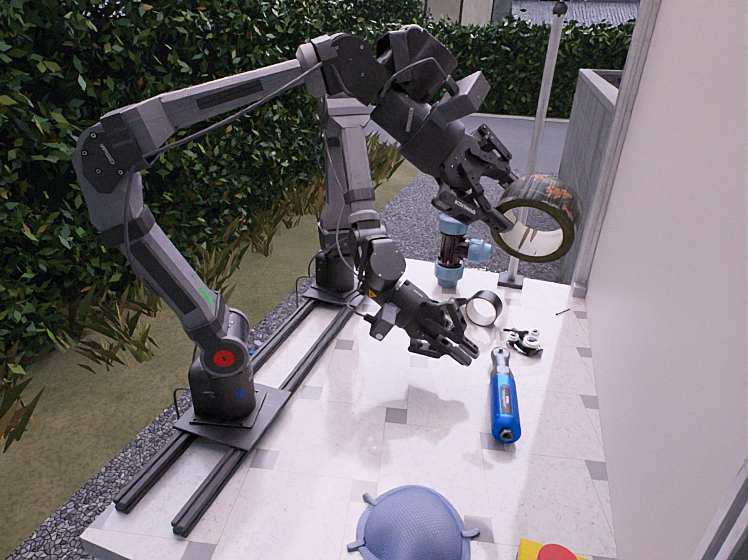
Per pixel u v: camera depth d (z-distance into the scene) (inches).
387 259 28.85
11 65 81.09
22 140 78.99
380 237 29.76
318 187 163.41
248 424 26.71
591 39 405.83
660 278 22.57
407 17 598.98
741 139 16.45
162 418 76.98
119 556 21.17
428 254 138.96
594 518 23.25
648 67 33.89
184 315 23.65
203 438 27.26
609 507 23.83
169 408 79.07
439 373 33.13
